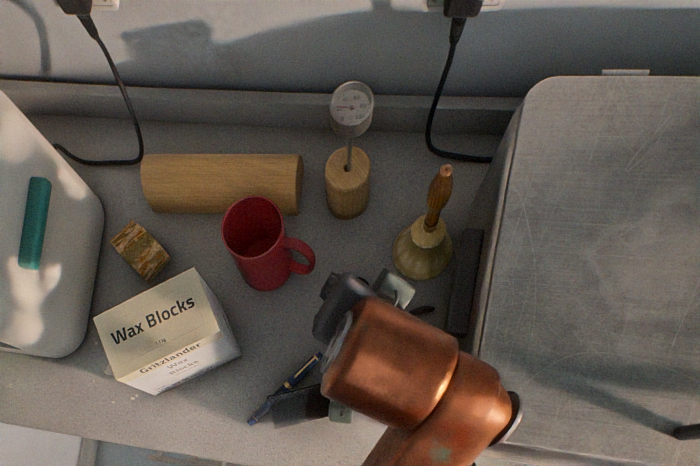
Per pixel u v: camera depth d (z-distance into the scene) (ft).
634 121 1.298
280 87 1.938
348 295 1.180
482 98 1.776
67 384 2.184
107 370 2.152
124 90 1.845
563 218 1.322
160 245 2.122
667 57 1.574
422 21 1.578
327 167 1.796
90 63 1.994
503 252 1.346
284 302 2.020
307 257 1.775
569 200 1.320
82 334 2.110
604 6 1.449
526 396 1.327
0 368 2.246
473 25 1.565
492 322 1.347
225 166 1.906
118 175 2.164
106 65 1.988
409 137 1.946
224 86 1.984
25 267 1.668
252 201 1.746
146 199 2.041
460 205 1.906
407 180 1.944
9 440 3.961
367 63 1.763
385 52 1.708
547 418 1.317
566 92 1.329
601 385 1.296
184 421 2.083
